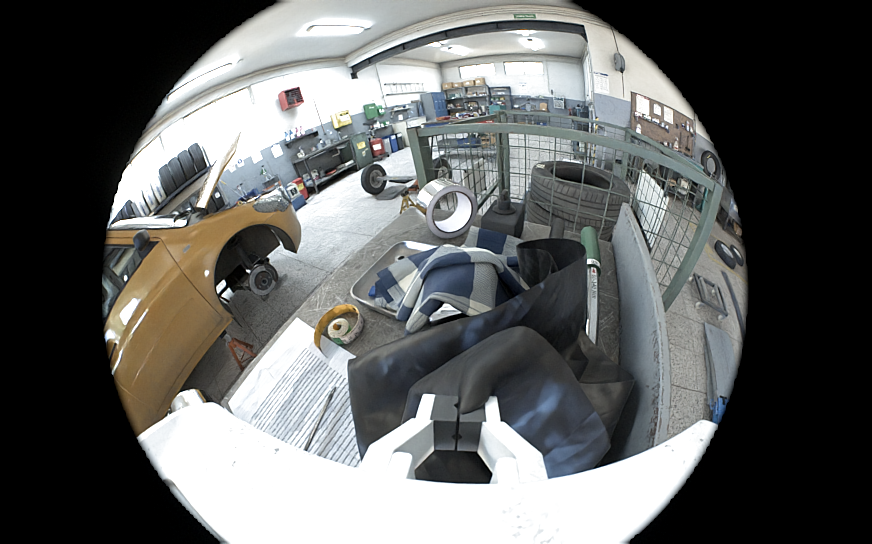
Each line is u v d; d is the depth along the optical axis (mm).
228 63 1194
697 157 1294
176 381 769
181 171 1658
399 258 373
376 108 5005
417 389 130
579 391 99
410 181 3364
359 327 300
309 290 1843
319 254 2259
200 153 1825
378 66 4440
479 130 462
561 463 88
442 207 2442
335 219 2867
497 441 58
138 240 415
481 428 68
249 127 2726
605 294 262
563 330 188
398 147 5965
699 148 1126
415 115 6581
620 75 1468
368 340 293
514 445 54
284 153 3653
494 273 195
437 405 78
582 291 184
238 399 246
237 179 3003
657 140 1829
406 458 52
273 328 1593
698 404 466
